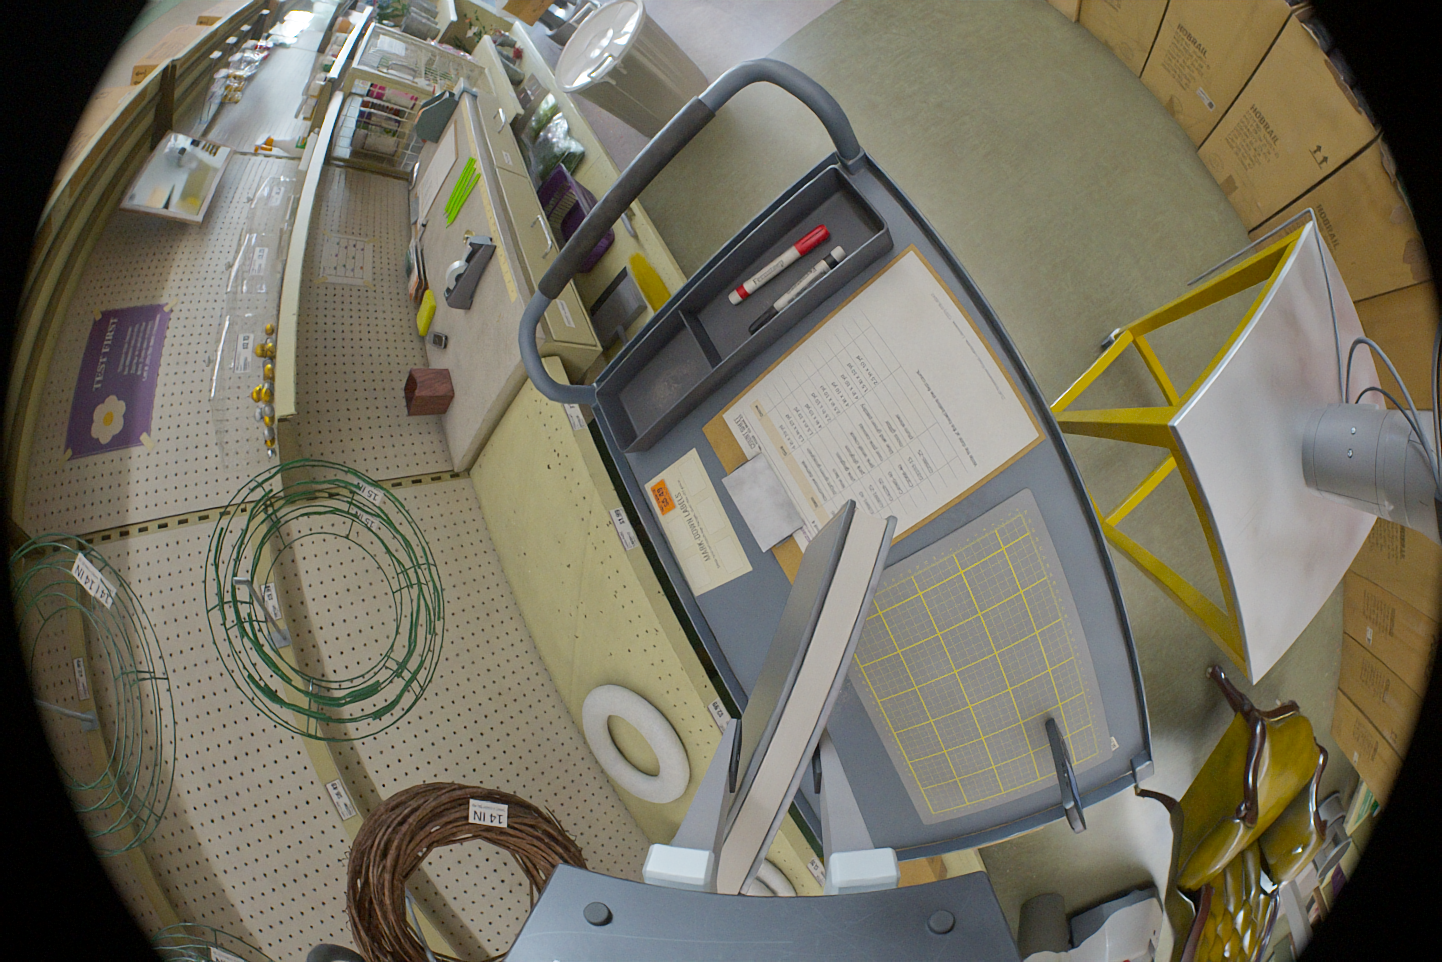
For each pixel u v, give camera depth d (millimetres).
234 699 261
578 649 724
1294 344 123
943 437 374
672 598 824
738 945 53
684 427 528
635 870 658
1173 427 237
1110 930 552
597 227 399
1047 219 873
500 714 665
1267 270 171
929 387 375
